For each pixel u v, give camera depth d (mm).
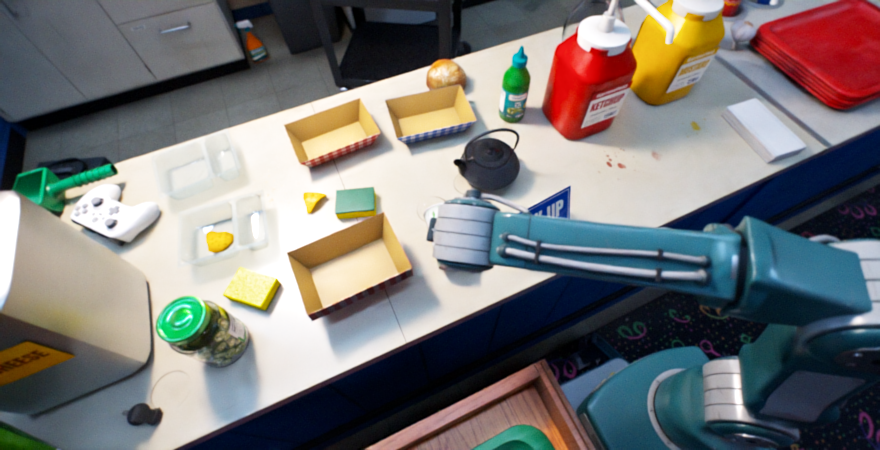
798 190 1363
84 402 640
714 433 662
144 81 2331
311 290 690
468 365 1285
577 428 548
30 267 495
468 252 394
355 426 1237
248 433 852
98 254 631
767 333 471
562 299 1139
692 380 708
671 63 878
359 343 687
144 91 2427
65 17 1948
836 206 2023
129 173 881
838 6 1117
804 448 1471
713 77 1036
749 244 320
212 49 2355
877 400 1553
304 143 922
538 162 890
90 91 2250
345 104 925
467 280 746
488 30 2795
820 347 335
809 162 1087
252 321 707
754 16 1176
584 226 363
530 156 899
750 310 331
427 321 706
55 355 527
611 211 823
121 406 636
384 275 720
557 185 857
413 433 553
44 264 518
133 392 647
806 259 320
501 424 612
